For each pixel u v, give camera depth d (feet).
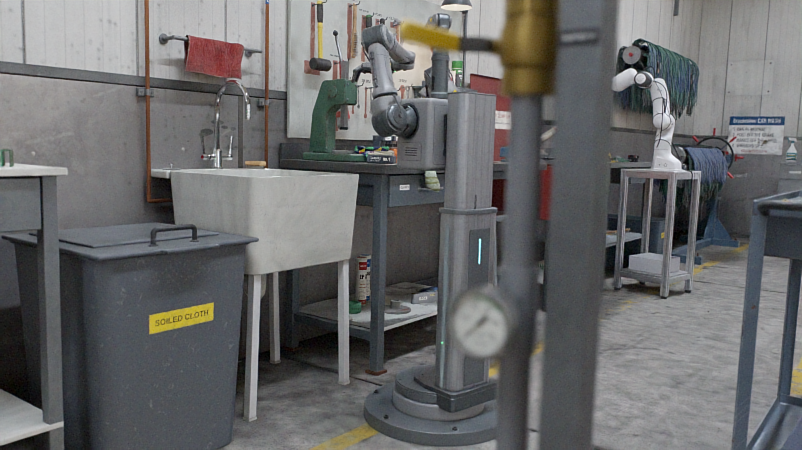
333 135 10.311
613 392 9.289
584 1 2.001
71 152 7.926
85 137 8.042
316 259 8.545
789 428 6.898
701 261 20.110
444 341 7.699
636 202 23.880
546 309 2.144
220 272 6.944
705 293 16.045
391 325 9.942
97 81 8.106
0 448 7.119
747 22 27.256
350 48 11.370
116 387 6.191
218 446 7.238
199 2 9.109
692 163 20.551
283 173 9.853
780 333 12.625
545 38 2.094
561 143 2.075
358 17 11.458
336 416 8.203
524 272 2.201
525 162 2.173
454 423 7.711
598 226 2.091
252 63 9.908
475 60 14.697
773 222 5.636
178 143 9.048
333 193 8.613
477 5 14.562
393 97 7.549
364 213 12.215
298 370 9.816
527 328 2.226
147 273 6.277
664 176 15.099
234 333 7.201
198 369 6.890
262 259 7.828
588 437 2.187
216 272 6.904
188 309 6.689
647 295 15.635
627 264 19.099
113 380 6.167
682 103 23.678
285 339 10.939
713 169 21.946
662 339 11.992
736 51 27.567
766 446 6.456
